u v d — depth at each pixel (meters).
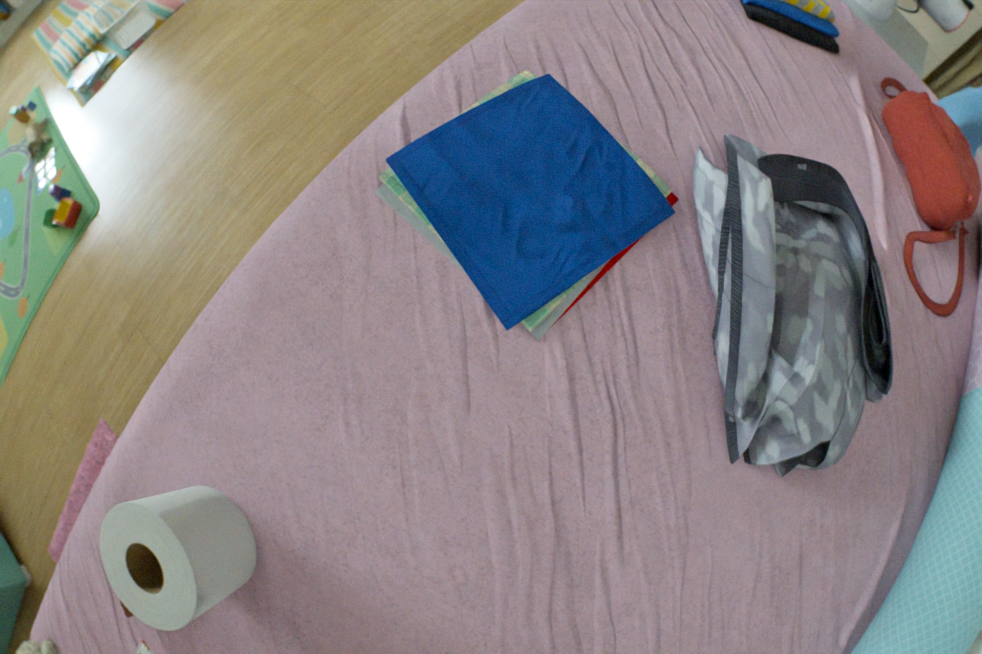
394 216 0.377
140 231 0.971
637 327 0.359
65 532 0.781
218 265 0.950
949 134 0.317
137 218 0.979
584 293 0.361
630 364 0.353
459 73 0.410
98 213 0.986
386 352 0.354
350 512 0.326
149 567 0.239
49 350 0.896
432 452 0.338
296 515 0.324
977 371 0.304
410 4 1.130
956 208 0.319
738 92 0.416
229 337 0.353
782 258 0.344
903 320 0.356
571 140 0.386
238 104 1.052
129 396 0.878
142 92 1.083
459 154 0.384
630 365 0.353
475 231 0.369
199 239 0.964
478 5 1.128
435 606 0.310
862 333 0.291
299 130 1.027
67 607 0.280
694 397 0.347
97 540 0.304
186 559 0.222
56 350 0.897
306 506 0.325
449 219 0.371
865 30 0.477
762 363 0.307
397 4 1.131
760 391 0.324
